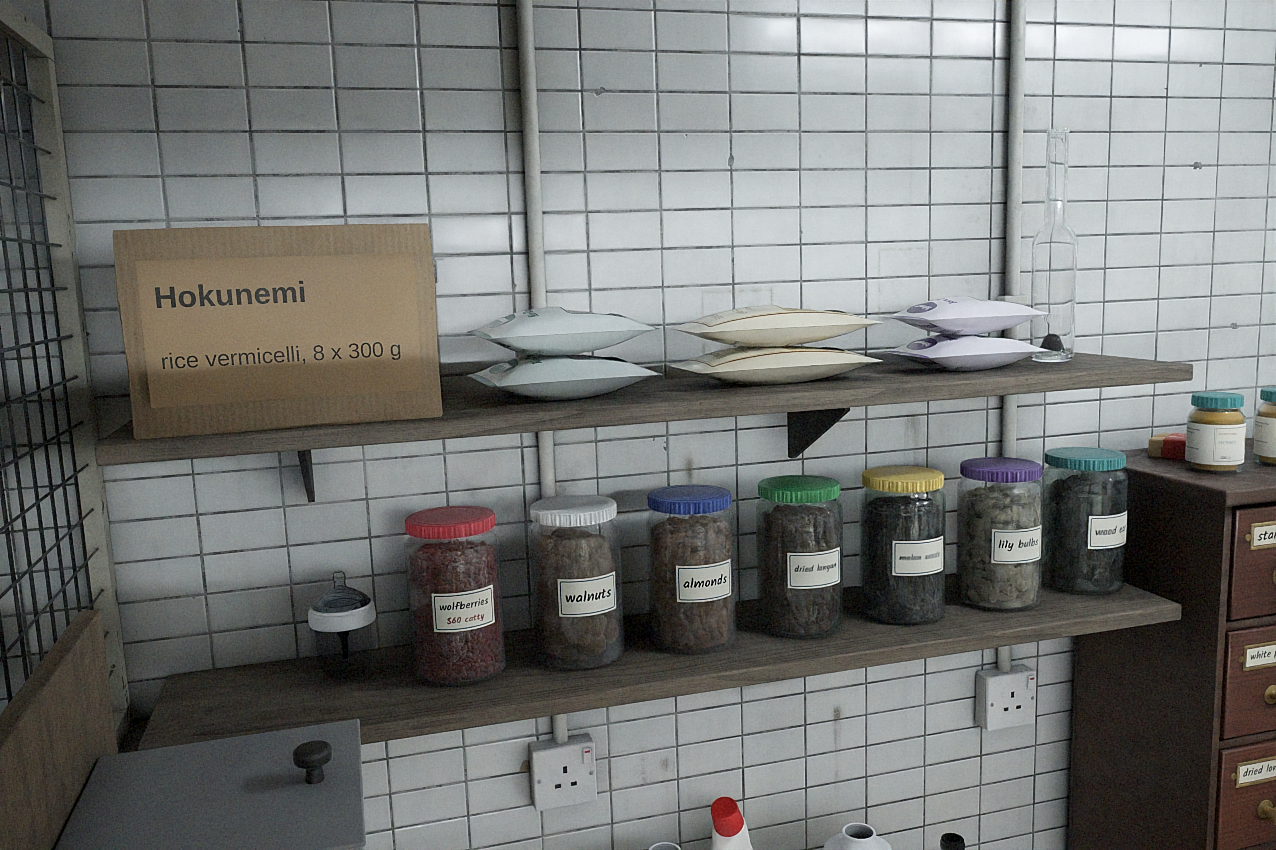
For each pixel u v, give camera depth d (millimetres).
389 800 1362
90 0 1139
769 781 1516
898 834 1593
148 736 1077
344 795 739
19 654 1213
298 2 1197
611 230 1336
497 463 1338
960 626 1311
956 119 1449
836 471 1475
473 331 1204
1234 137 1582
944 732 1589
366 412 1050
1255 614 1349
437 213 1273
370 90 1232
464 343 1304
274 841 681
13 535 1193
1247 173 1598
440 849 1391
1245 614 1344
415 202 1264
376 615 1322
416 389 1061
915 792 1590
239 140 1200
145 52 1161
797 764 1525
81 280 1175
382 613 1324
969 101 1450
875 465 1491
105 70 1152
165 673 1261
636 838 1470
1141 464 1474
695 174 1356
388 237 1034
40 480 1193
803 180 1399
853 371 1367
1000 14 1444
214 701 1161
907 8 1405
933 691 1573
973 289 1494
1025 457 1559
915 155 1439
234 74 1189
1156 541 1432
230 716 1119
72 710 759
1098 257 1545
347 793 741
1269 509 1330
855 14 1386
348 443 1038
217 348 1000
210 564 1258
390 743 1351
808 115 1387
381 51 1229
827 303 1434
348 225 1022
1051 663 1627
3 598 1200
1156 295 1583
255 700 1159
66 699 746
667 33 1320
